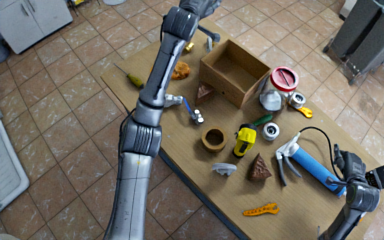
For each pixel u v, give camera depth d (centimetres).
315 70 240.7
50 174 156.8
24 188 145.4
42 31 201.7
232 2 274.3
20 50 194.2
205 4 64.3
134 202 52.7
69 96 188.5
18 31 179.7
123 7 247.8
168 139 96.6
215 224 160.4
